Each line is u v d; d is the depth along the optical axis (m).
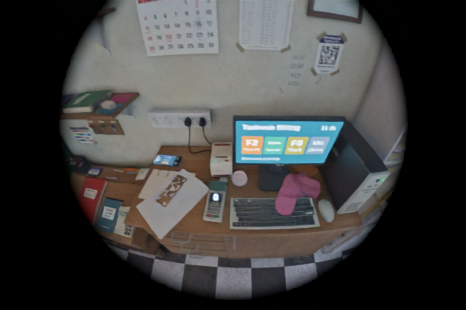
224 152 0.799
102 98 0.681
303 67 0.678
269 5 0.541
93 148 1.061
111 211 0.838
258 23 0.581
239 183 0.710
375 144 0.666
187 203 0.679
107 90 0.729
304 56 0.647
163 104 0.816
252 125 0.570
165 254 1.035
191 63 0.685
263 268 0.978
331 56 0.638
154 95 0.785
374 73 0.662
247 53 0.653
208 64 0.686
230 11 0.560
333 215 0.587
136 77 0.727
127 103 0.687
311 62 0.663
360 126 0.777
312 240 0.728
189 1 0.534
